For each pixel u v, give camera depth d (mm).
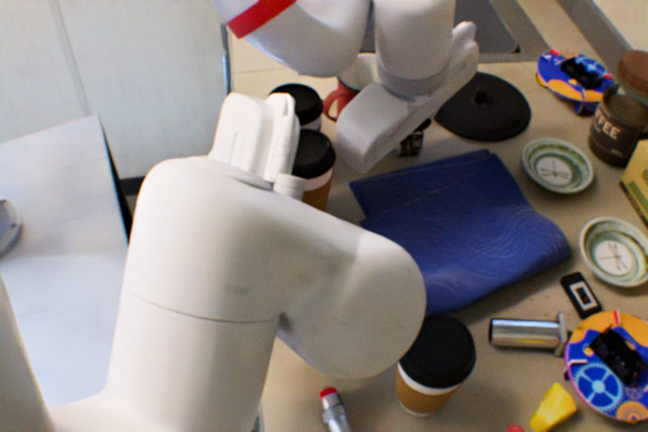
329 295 281
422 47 544
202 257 246
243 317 256
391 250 296
